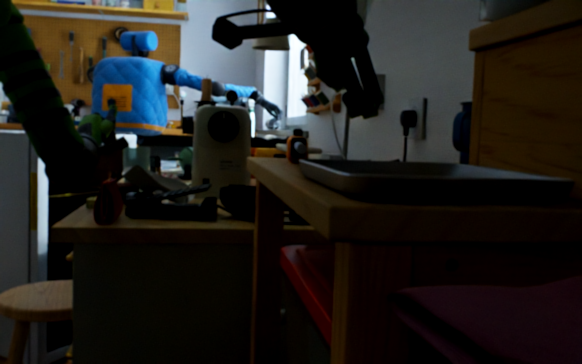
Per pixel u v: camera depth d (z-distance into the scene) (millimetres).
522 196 318
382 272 296
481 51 480
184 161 1963
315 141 2288
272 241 740
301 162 437
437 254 306
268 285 743
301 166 442
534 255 315
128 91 3403
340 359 305
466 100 1007
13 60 958
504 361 123
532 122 404
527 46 412
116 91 3424
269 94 4111
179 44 4654
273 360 752
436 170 480
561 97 372
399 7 1358
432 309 161
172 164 4047
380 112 1481
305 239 946
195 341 940
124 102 3413
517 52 425
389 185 304
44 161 1003
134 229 900
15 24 973
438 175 474
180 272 927
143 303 921
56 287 1611
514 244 313
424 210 293
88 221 941
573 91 360
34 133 972
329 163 466
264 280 742
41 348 2128
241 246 940
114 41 4571
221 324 945
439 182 308
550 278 318
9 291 1548
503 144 441
